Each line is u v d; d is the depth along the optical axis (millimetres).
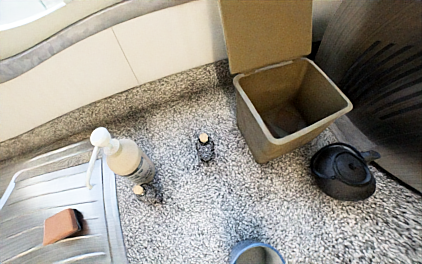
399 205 255
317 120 339
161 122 472
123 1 282
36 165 452
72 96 407
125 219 334
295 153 355
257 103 396
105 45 333
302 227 261
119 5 273
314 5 356
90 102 444
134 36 339
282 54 301
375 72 244
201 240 289
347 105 242
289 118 396
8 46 265
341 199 236
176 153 411
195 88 493
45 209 364
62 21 270
